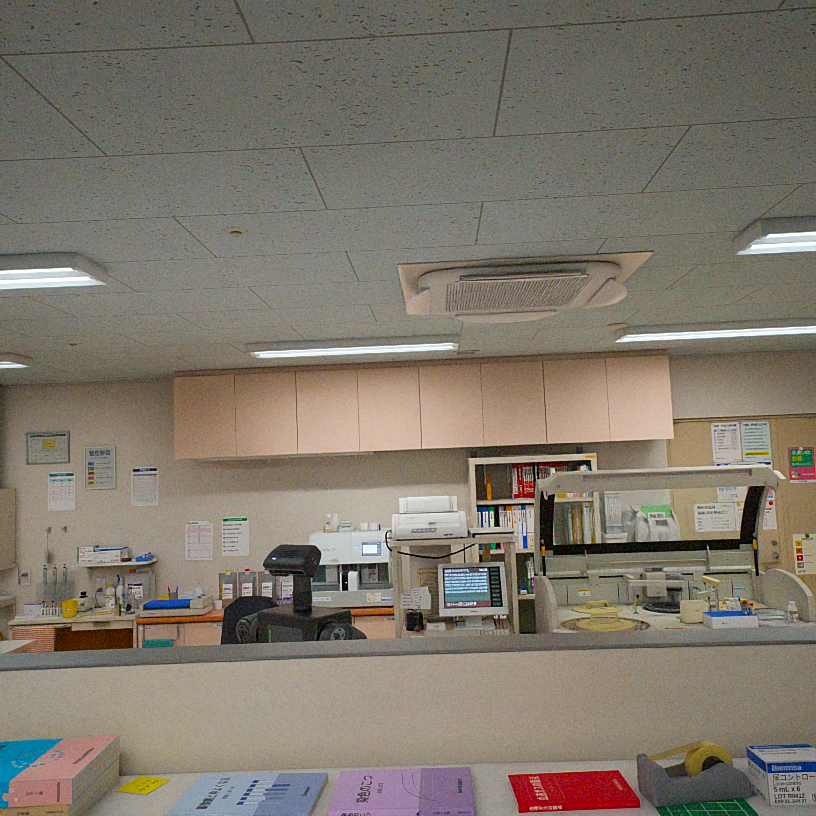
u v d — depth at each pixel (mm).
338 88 1591
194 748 1365
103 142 1806
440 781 1234
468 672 1358
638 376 5629
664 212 2486
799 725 1334
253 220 2396
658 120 1807
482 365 5674
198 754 1364
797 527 5993
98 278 2820
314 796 1203
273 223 2432
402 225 2503
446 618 4768
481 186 2181
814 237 2703
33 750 1279
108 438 6175
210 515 6103
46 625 5640
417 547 4772
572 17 1375
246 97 1614
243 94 1601
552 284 3244
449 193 2226
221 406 5717
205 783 1273
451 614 4375
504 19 1371
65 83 1535
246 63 1482
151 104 1631
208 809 1175
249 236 2556
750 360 6048
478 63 1515
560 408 5632
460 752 1349
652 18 1390
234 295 3393
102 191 2111
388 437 5659
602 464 6028
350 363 5735
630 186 2235
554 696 1351
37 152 1850
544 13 1358
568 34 1428
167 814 1166
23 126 1714
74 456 6174
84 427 6188
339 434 5673
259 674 1370
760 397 6024
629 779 1252
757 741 1334
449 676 1359
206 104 1638
